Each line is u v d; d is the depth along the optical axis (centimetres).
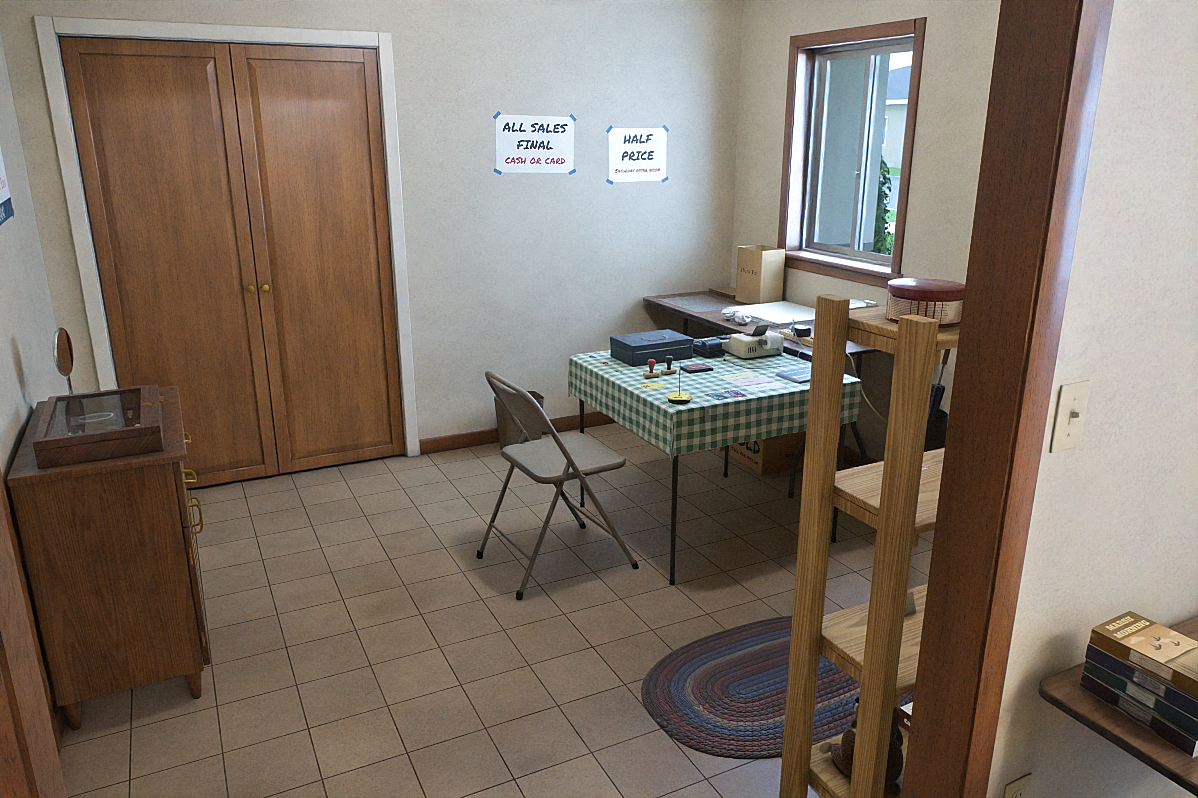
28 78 342.6
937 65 365.6
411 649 287.9
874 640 181.8
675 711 256.1
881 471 200.2
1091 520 148.9
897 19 381.4
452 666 278.8
